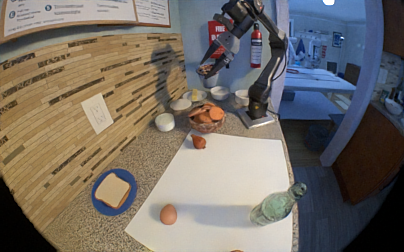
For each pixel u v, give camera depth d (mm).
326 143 955
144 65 501
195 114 443
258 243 92
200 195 237
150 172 305
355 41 1779
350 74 2042
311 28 2826
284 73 642
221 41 384
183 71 869
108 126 328
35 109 109
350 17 1524
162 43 609
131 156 360
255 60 631
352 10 1114
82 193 168
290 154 1053
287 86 1205
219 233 135
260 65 645
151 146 416
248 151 363
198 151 390
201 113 477
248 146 384
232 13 298
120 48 370
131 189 228
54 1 105
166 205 189
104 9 247
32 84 104
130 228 127
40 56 120
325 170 666
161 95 636
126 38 390
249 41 666
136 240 101
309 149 996
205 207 203
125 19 326
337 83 1059
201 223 163
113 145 342
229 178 279
